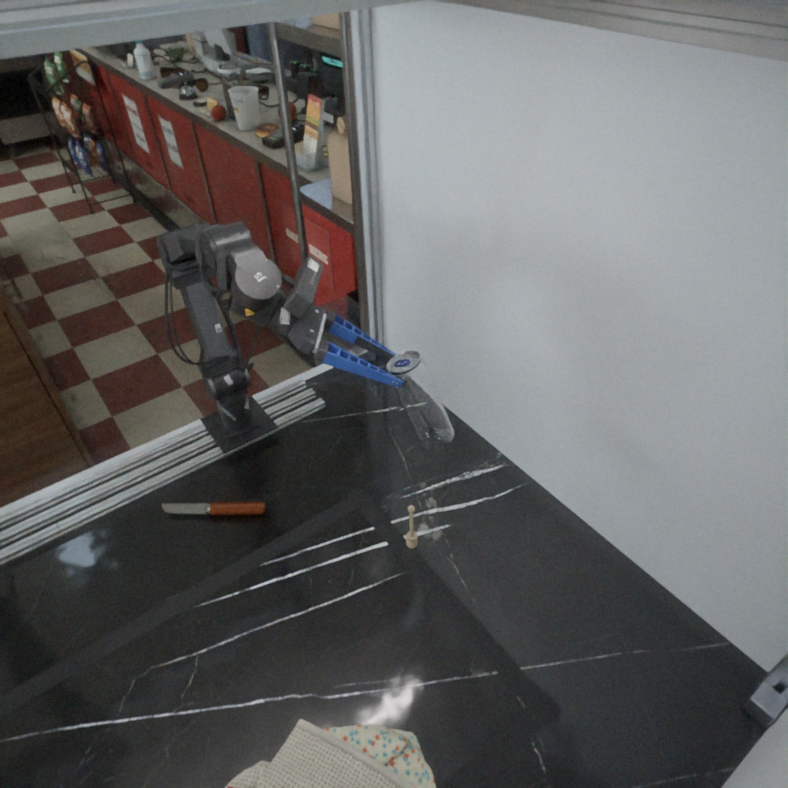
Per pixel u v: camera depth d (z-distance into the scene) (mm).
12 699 873
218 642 934
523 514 1112
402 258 1235
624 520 1006
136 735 833
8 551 1049
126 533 1094
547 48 752
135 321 2957
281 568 1033
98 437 2336
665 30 590
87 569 1038
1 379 1776
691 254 708
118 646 931
